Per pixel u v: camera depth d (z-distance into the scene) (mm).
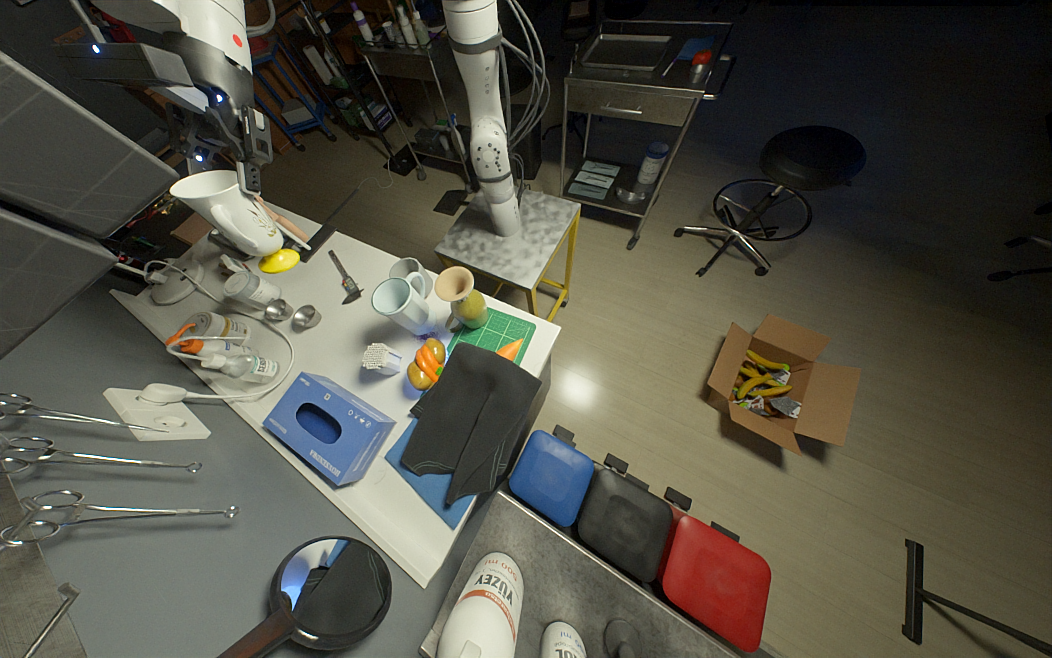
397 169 2372
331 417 544
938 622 889
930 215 1461
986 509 977
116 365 499
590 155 2074
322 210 2312
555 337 570
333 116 2813
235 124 332
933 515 992
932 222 1443
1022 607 875
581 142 2048
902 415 1126
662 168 1903
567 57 2721
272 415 523
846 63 2053
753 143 1868
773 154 1049
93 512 267
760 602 712
